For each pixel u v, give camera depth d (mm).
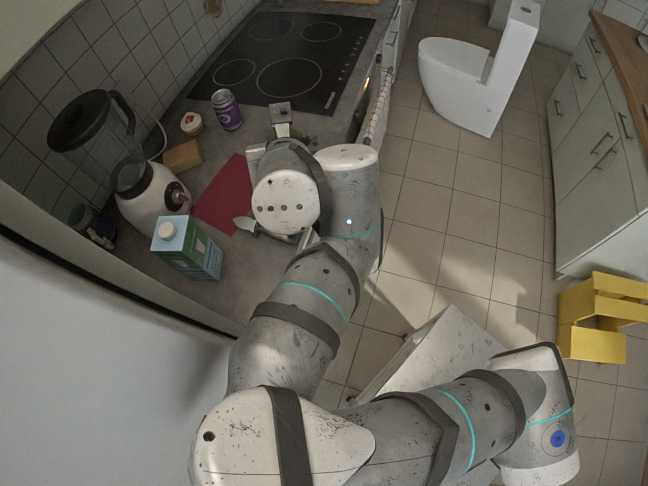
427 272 1596
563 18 1998
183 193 686
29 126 519
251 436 178
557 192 1552
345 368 1442
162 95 913
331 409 1369
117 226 784
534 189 1738
